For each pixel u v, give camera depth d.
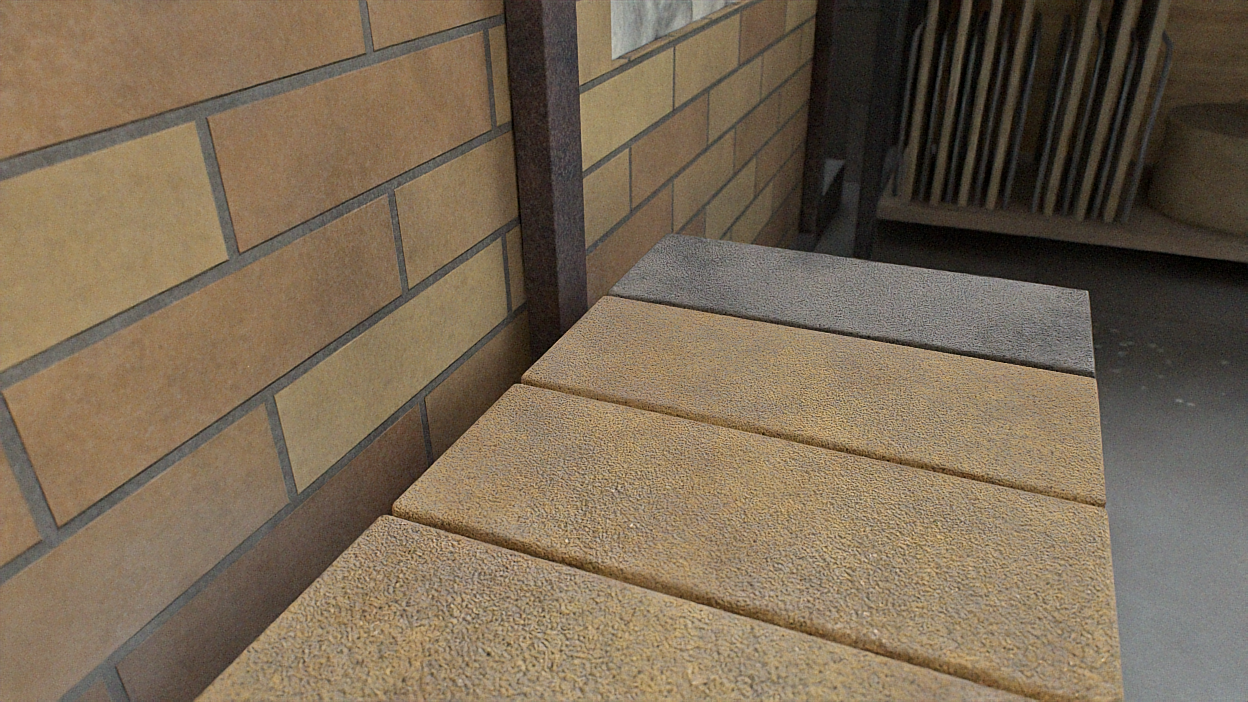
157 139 0.349
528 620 0.334
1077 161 1.566
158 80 0.345
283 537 0.459
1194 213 1.552
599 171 0.749
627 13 0.762
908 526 0.377
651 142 0.850
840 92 2.082
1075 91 1.509
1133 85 1.524
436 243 0.542
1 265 0.301
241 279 0.402
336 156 0.446
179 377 0.379
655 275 0.610
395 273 0.509
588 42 0.687
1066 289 0.579
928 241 1.830
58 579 0.343
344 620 0.335
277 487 0.448
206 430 0.398
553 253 0.631
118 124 0.332
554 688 0.306
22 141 0.301
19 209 0.304
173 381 0.377
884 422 0.447
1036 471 0.409
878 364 0.498
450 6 0.513
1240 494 1.096
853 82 2.060
